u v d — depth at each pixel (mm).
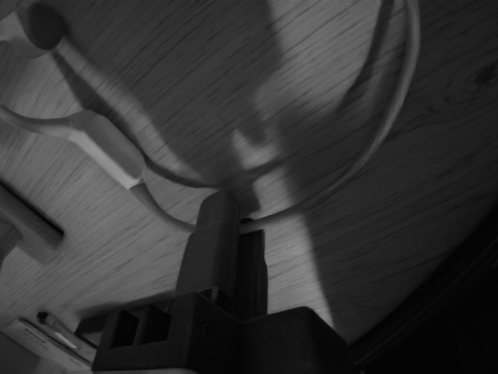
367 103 120
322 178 143
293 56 113
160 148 142
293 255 174
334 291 191
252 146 137
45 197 170
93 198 165
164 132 137
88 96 130
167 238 177
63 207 173
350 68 113
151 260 191
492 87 108
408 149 130
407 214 150
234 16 106
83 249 194
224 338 76
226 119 131
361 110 122
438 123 121
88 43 115
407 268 173
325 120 127
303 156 138
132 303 225
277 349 72
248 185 150
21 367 1067
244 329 82
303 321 74
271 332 76
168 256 186
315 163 139
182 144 140
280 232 165
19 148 150
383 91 116
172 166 148
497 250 135
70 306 246
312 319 75
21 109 136
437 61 106
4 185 167
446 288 160
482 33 96
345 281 184
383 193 144
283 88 121
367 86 116
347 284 186
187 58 117
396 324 191
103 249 191
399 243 162
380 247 165
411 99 117
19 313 281
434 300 166
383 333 199
